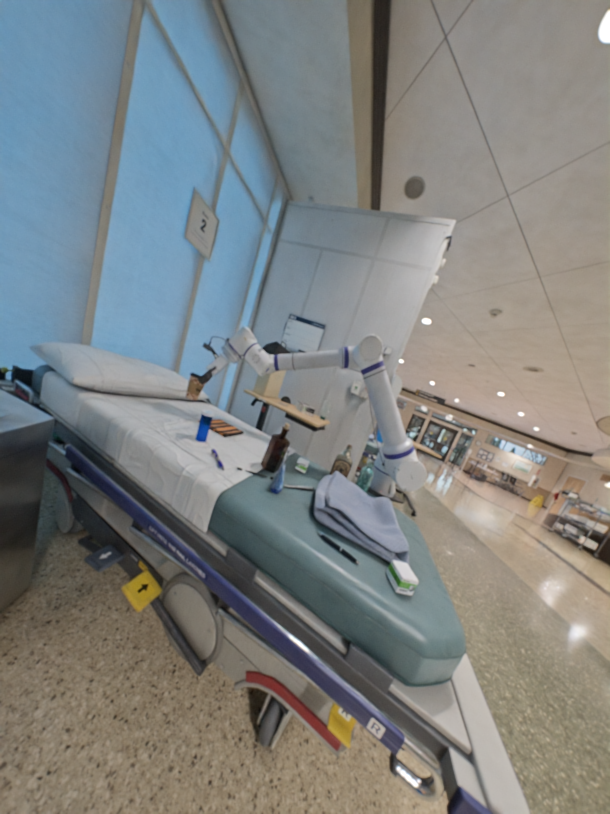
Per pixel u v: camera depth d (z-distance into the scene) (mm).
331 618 463
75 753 489
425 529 2481
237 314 2106
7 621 629
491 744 391
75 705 546
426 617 450
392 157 1964
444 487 5423
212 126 1326
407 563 564
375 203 2289
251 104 1490
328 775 601
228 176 1531
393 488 1180
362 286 1948
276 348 1663
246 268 1998
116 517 792
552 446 10622
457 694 450
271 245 2186
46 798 434
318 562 485
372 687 420
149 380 981
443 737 387
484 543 2820
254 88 1441
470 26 1206
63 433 782
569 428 7446
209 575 486
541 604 1939
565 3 1047
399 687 421
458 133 1639
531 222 2006
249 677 564
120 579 840
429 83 1463
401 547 567
